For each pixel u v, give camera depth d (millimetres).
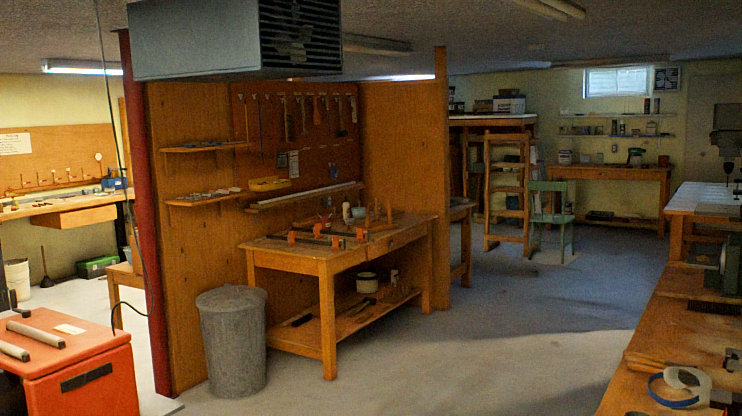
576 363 3776
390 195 4930
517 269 5967
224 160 3718
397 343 4197
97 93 6398
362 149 5008
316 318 4190
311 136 4411
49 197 5879
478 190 8677
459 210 5002
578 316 4603
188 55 1835
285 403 3386
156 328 3379
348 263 3722
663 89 7236
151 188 3277
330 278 3556
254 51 1683
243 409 3332
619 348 3981
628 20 3370
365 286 4721
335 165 4697
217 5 1732
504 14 3008
